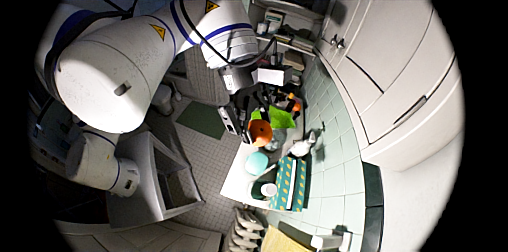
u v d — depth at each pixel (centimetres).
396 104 6.4
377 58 9.8
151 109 160.4
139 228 36.9
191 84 155.7
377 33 8.7
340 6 20.0
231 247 38.8
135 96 5.7
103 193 60.6
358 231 10.0
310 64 93.6
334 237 12.5
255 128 24.1
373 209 10.1
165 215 30.1
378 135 8.6
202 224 79.9
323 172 35.6
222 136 149.1
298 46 81.4
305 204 35.6
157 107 133.1
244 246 38.5
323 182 32.6
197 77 137.3
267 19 93.9
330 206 23.3
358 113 13.9
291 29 118.2
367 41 11.7
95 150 16.9
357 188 17.7
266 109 26.0
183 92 185.4
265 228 54.7
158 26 8.2
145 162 39.2
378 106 9.4
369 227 8.2
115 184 21.7
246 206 89.4
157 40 8.0
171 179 103.7
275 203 33.9
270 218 57.3
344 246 9.7
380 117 8.8
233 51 14.4
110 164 21.8
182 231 59.8
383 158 8.1
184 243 42.8
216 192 104.6
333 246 10.9
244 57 16.6
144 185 32.8
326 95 52.5
